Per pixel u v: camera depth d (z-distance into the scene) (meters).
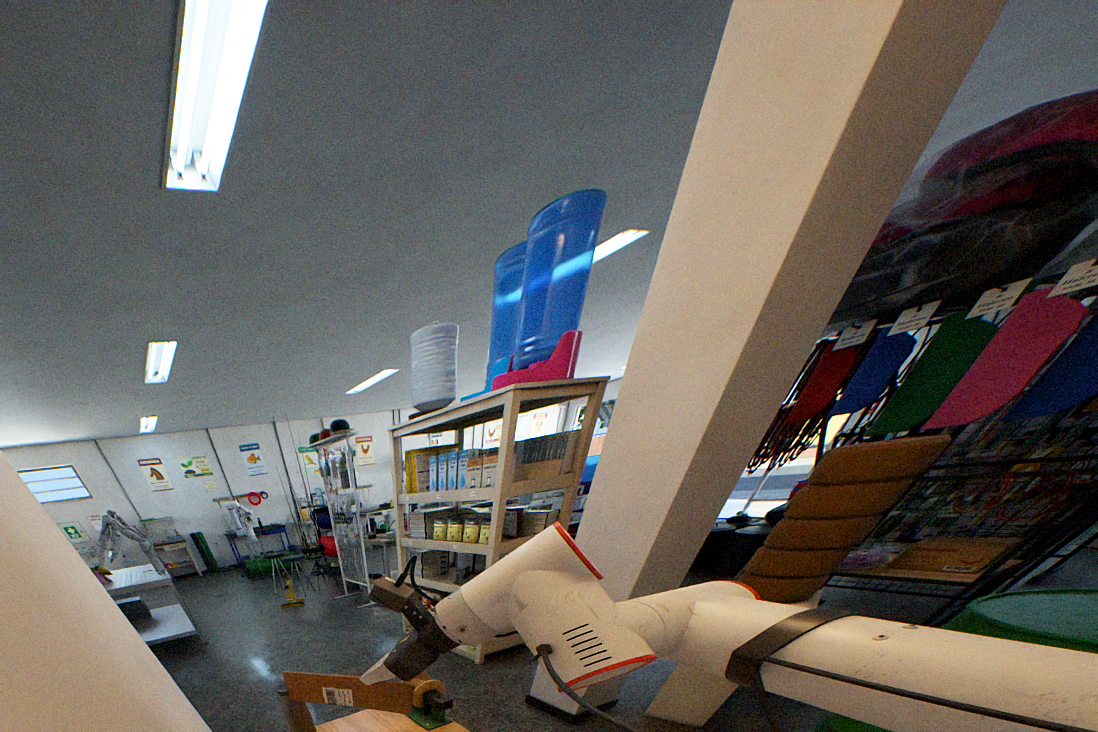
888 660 0.215
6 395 3.740
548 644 0.318
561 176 1.912
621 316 4.160
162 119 1.341
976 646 0.197
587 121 1.613
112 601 0.765
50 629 0.355
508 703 2.325
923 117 0.742
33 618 0.332
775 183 0.785
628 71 1.423
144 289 2.333
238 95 1.308
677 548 1.381
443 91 1.393
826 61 0.684
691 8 1.243
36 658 0.293
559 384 1.658
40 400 4.031
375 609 4.385
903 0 0.614
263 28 1.123
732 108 0.783
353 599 4.891
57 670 0.317
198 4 1.065
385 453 8.249
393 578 4.596
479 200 1.996
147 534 7.495
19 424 4.793
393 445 2.408
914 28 0.643
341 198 1.836
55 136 1.344
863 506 1.147
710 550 3.869
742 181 0.816
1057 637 0.918
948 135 2.043
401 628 3.722
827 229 0.815
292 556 5.079
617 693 2.063
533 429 9.231
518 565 0.326
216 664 3.537
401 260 2.440
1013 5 1.394
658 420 1.131
